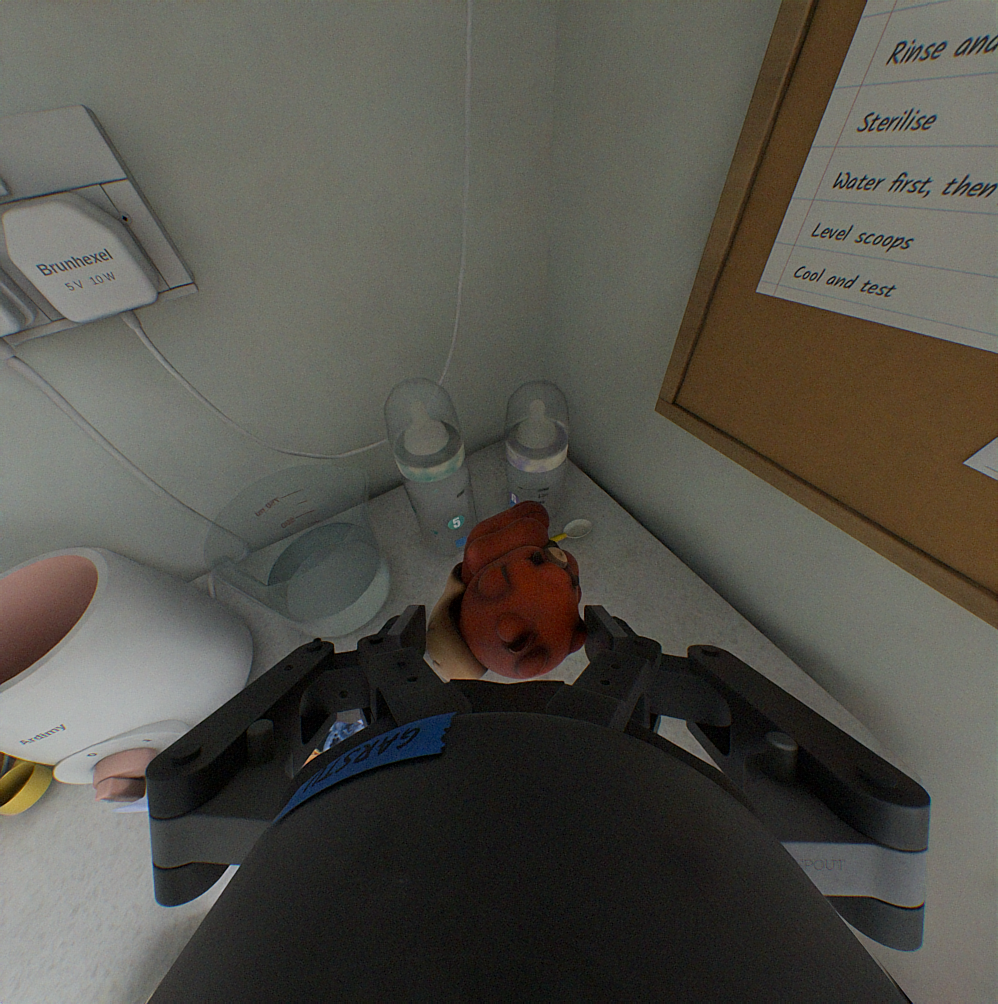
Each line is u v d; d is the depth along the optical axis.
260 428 0.359
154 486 0.295
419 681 0.089
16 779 0.293
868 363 0.192
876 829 0.060
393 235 0.309
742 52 0.193
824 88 0.165
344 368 0.361
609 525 0.395
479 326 0.400
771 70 0.174
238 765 0.078
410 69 0.252
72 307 0.202
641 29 0.228
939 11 0.133
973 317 0.156
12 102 0.192
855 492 0.222
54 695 0.209
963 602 0.197
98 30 0.191
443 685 0.082
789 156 0.185
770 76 0.176
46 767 0.299
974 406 0.167
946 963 0.329
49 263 0.188
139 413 0.305
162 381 0.298
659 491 0.391
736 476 0.303
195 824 0.068
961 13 0.130
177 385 0.305
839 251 0.183
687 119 0.227
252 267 0.280
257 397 0.340
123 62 0.200
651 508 0.414
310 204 0.272
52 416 0.280
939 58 0.137
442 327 0.381
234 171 0.244
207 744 0.076
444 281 0.353
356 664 0.119
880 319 0.180
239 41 0.213
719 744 0.101
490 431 0.510
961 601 0.198
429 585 0.373
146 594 0.253
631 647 0.116
